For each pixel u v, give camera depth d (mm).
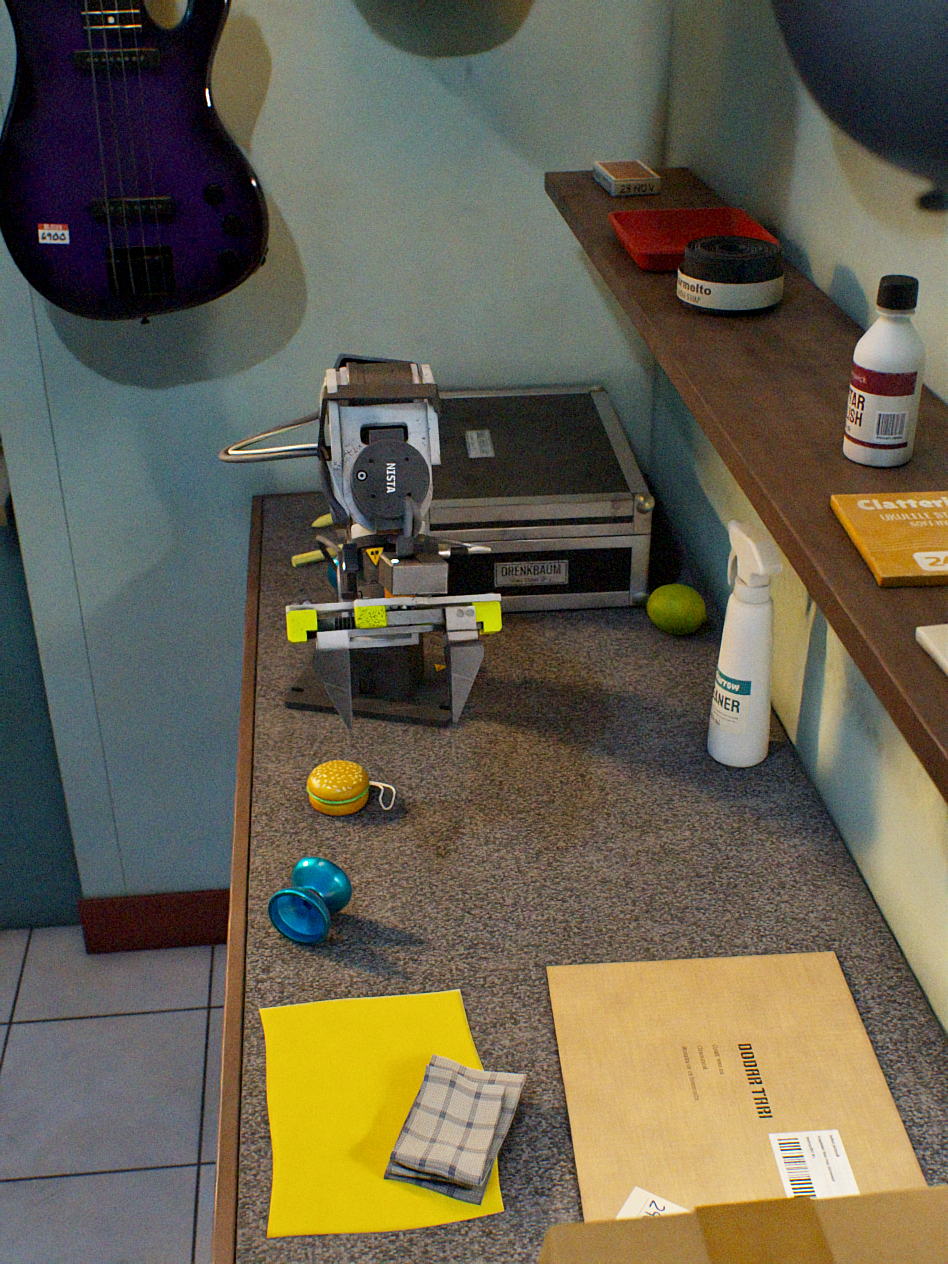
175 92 1651
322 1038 1136
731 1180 1009
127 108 1637
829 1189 1001
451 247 1904
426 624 1149
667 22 1797
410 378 1122
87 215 1706
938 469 959
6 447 1972
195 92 1654
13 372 1923
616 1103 1071
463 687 1116
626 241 1373
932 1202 593
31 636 2189
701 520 1806
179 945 2404
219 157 1690
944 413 1046
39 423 1960
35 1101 2123
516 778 1437
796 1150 1031
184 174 1695
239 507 2050
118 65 1619
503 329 1965
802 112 1337
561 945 1227
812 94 394
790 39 408
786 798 1402
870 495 907
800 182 1356
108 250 1724
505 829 1366
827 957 1203
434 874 1310
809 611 1411
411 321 1947
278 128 1810
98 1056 2199
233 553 2083
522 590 1711
